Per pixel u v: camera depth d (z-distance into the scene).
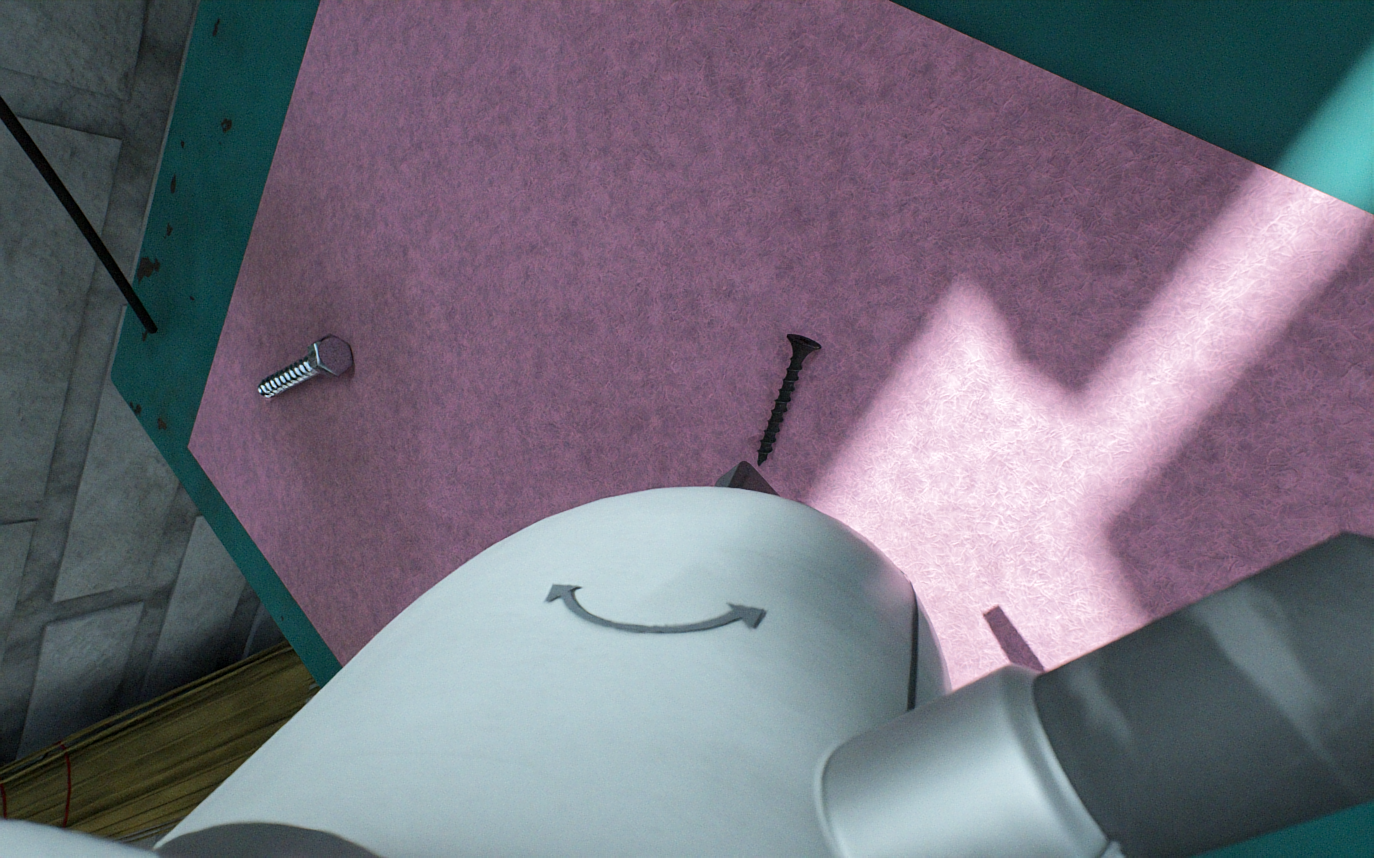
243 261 0.309
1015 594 0.155
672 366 0.198
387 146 0.256
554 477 0.222
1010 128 0.151
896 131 0.163
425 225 0.247
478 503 0.241
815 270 0.175
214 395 0.327
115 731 0.676
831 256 0.173
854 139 0.169
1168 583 0.141
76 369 0.529
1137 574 0.143
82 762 0.649
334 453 0.281
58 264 0.479
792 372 0.175
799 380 0.179
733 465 0.190
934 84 0.159
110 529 0.619
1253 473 0.133
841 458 0.174
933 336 0.162
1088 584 0.148
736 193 0.185
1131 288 0.141
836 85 0.170
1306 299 0.128
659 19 0.194
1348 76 0.126
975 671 0.161
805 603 0.053
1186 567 0.139
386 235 0.258
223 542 0.337
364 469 0.272
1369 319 0.124
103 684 0.715
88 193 0.468
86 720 0.727
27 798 0.626
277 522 0.305
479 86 0.231
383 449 0.265
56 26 0.412
